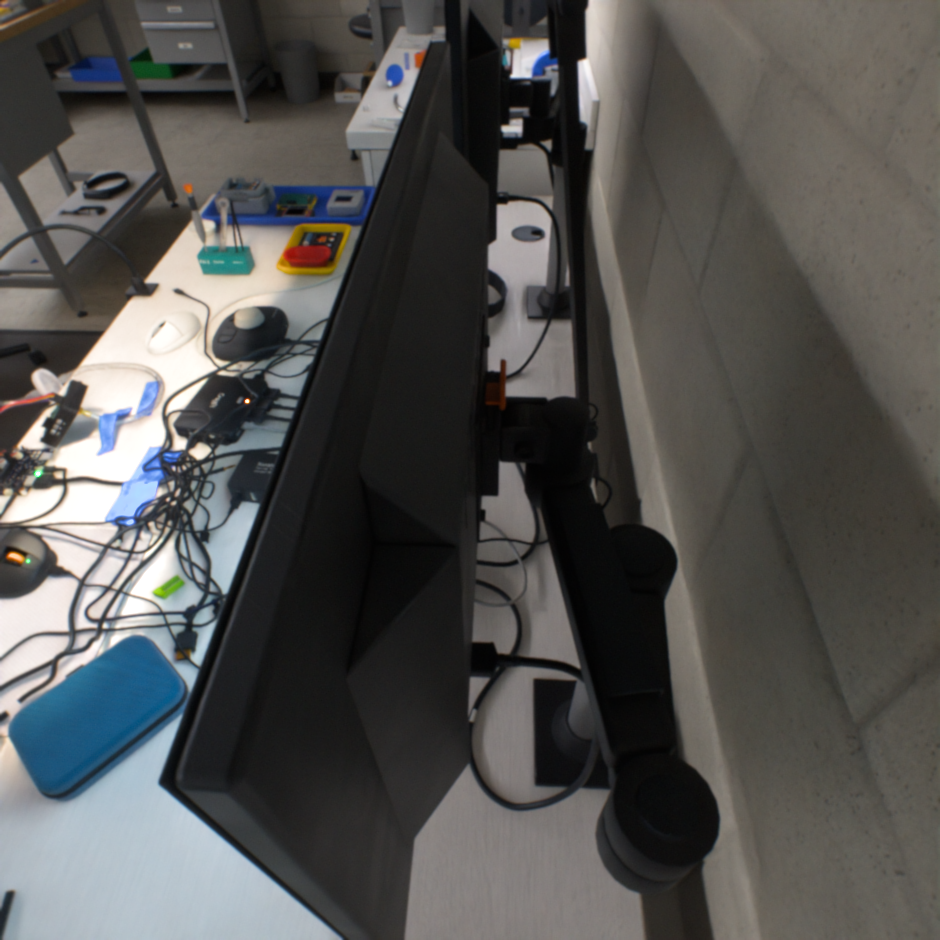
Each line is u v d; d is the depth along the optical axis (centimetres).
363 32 291.4
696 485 58.7
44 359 222.1
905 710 28.0
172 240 286.0
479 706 61.7
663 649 34.5
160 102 419.7
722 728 50.5
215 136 374.8
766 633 42.7
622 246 99.8
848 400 33.3
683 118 66.6
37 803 56.4
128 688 59.4
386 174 29.1
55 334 236.3
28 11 211.8
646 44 86.2
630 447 89.2
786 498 40.3
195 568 73.4
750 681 45.1
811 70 38.4
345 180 327.8
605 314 114.8
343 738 18.7
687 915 58.0
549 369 97.7
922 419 27.4
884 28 31.0
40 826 55.1
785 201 41.5
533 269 118.5
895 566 29.0
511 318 107.5
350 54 417.4
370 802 23.1
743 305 48.4
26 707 58.2
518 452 36.7
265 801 12.5
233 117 397.0
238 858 53.1
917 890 26.9
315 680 15.7
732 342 50.5
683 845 25.2
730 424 50.4
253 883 51.9
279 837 13.7
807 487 37.5
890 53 30.5
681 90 67.6
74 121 397.3
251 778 11.7
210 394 90.3
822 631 35.4
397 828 29.9
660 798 26.1
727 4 54.9
